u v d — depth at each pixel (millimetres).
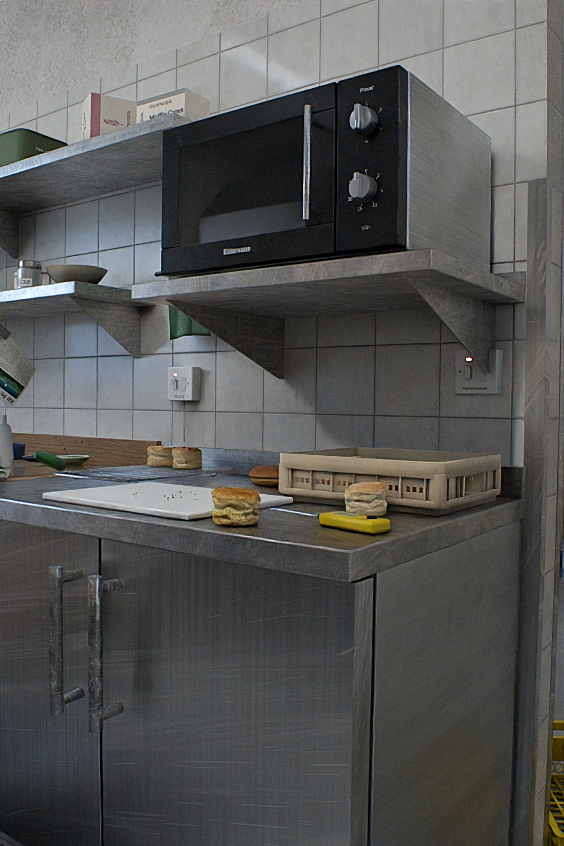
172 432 1959
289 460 1327
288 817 981
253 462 1784
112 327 1942
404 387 1561
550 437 1431
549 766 1507
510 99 1414
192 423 1917
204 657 1064
